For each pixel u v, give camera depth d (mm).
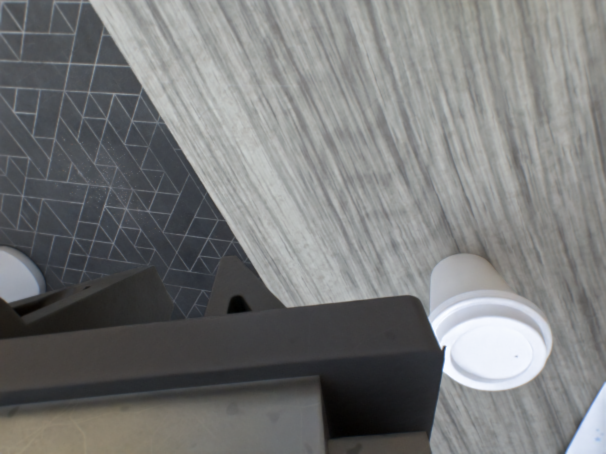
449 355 250
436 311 255
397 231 322
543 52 242
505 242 305
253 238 361
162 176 1400
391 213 316
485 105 263
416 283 342
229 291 81
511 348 239
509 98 257
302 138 304
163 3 282
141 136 1343
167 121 325
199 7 277
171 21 286
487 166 281
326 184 318
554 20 233
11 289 1657
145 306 88
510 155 274
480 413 396
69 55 1265
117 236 1593
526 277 314
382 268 343
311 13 262
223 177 338
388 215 317
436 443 433
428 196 302
